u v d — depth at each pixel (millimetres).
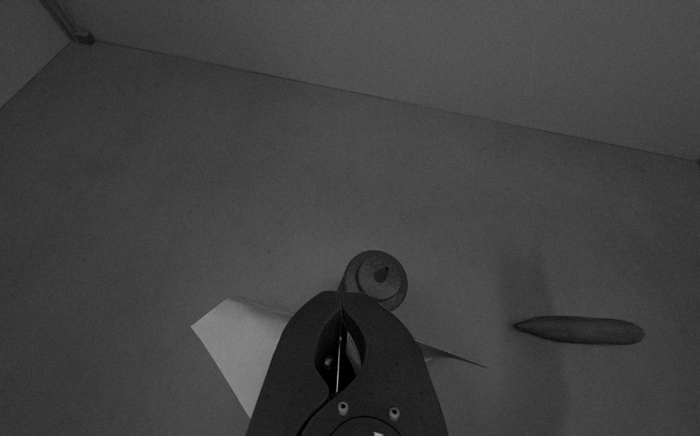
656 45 411
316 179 447
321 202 429
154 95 485
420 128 531
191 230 383
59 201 378
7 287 324
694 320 418
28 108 439
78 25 507
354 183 453
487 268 414
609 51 427
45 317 315
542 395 344
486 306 387
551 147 553
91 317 321
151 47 527
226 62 533
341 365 155
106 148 424
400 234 421
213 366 314
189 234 380
